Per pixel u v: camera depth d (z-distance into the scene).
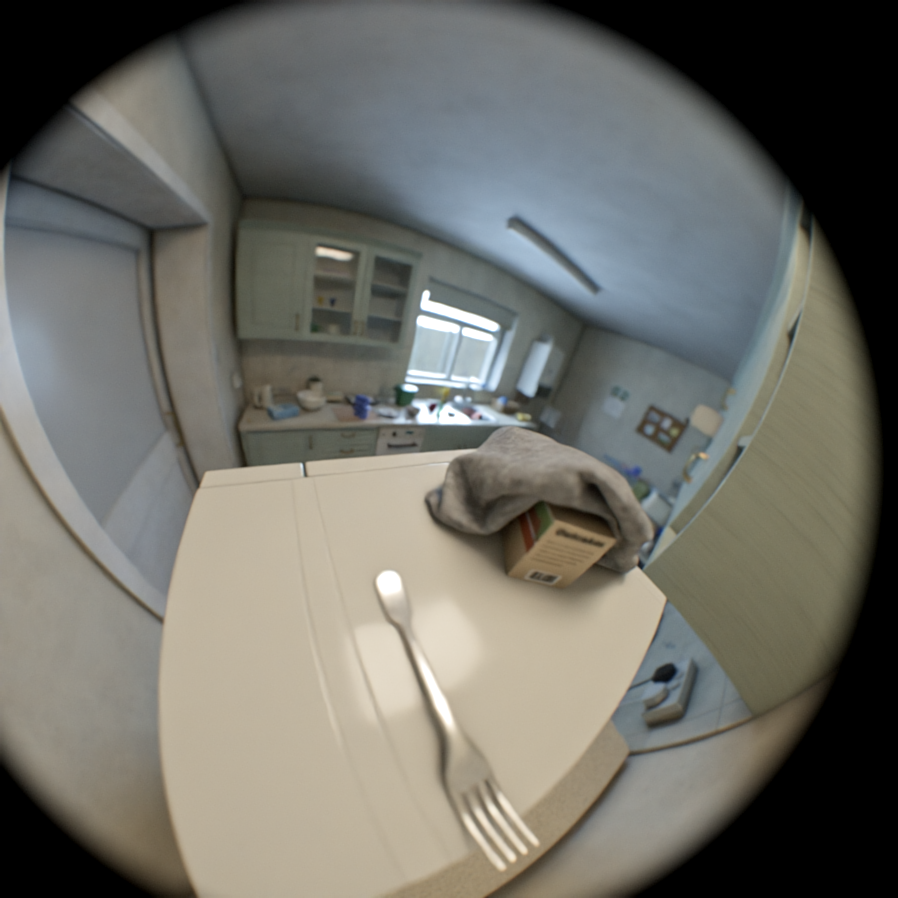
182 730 0.055
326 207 1.135
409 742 0.078
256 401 1.573
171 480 0.986
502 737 0.080
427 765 0.069
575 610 0.151
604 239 0.709
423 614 0.140
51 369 0.252
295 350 1.706
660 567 0.206
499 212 0.890
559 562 0.152
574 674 0.108
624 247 0.673
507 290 2.005
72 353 0.318
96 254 0.277
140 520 0.675
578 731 0.076
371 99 0.268
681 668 0.206
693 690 0.149
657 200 0.278
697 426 0.563
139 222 0.374
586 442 2.965
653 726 0.161
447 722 0.080
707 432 0.525
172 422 1.001
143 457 0.751
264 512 0.185
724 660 0.090
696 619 0.145
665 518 1.193
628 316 1.544
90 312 0.347
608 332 2.368
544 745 0.073
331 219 1.203
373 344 1.645
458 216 1.069
